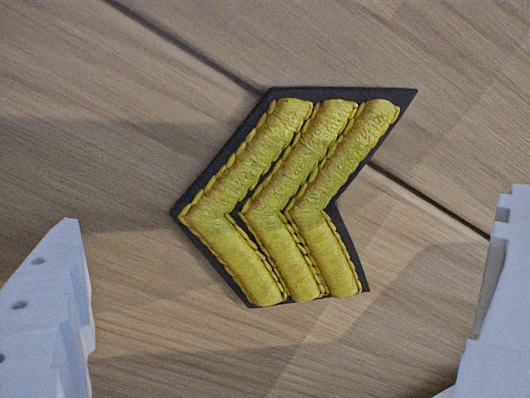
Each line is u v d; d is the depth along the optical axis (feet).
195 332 0.427
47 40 0.307
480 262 0.467
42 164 0.339
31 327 0.266
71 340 0.277
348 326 0.464
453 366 0.521
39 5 0.298
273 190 0.373
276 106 0.350
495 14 0.366
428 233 0.439
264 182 0.373
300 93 0.352
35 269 0.303
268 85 0.350
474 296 0.484
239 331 0.438
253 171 0.362
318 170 0.380
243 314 0.431
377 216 0.419
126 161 0.351
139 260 0.386
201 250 0.388
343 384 0.496
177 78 0.334
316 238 0.399
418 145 0.398
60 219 0.358
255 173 0.363
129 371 0.429
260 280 0.405
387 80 0.369
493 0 0.361
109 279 0.387
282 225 0.389
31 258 0.311
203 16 0.322
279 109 0.349
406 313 0.474
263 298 0.412
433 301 0.475
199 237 0.382
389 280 0.452
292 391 0.484
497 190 0.435
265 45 0.338
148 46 0.322
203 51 0.331
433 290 0.469
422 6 0.351
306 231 0.395
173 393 0.451
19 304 0.284
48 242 0.323
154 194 0.366
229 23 0.327
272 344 0.453
